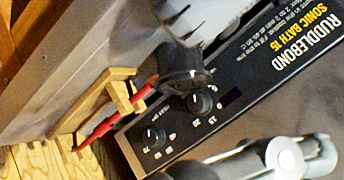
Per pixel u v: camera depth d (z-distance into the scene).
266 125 0.401
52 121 0.427
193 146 0.474
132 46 0.357
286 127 0.383
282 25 0.395
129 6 0.287
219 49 0.456
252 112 0.415
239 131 0.425
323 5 0.363
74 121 0.434
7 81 0.413
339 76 0.347
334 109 0.348
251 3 0.229
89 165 0.644
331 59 0.355
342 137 0.340
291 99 0.382
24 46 0.393
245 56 0.427
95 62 0.345
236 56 0.435
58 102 0.385
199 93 0.455
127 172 0.711
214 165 0.109
